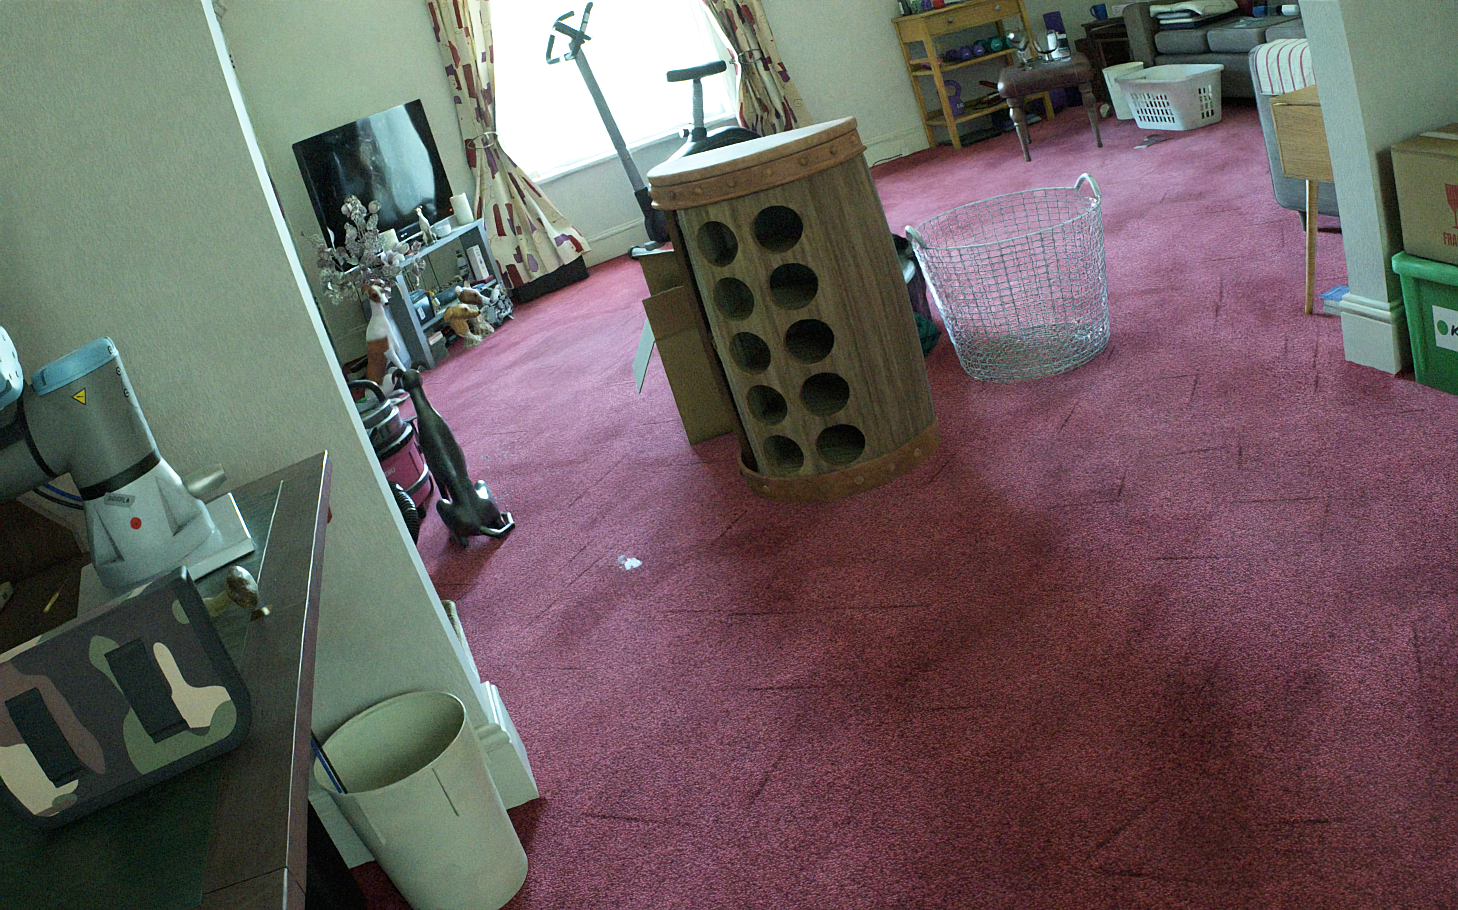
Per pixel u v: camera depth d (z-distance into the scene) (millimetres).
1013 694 1615
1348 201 2057
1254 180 3805
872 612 1964
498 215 5588
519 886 1523
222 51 1390
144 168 1338
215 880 473
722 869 1453
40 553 1088
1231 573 1692
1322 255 2876
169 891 470
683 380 2958
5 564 1077
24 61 1241
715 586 2237
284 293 1442
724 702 1842
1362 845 1079
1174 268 3157
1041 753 1469
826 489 2423
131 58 1293
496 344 4951
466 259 5803
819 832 1468
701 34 5970
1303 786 1211
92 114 1295
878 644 1863
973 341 3100
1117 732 1450
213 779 566
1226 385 2329
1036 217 4181
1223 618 1594
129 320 1382
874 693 1736
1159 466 2104
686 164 2344
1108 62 6138
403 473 3009
